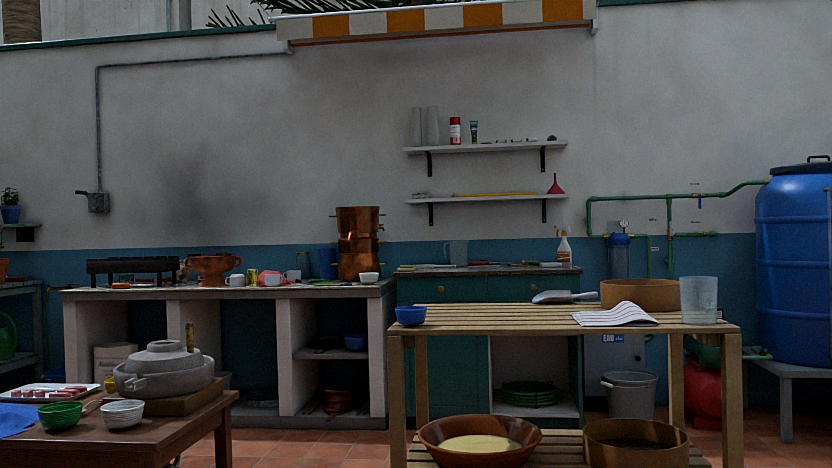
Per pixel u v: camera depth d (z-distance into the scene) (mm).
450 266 3684
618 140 3744
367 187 3952
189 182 4111
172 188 4128
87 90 4201
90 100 4199
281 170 4026
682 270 3704
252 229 4057
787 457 2863
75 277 4230
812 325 3069
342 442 3252
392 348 1708
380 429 3430
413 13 3544
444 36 3804
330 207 3986
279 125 4024
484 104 3847
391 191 3932
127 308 4168
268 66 4029
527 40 3808
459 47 3863
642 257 3734
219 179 4083
